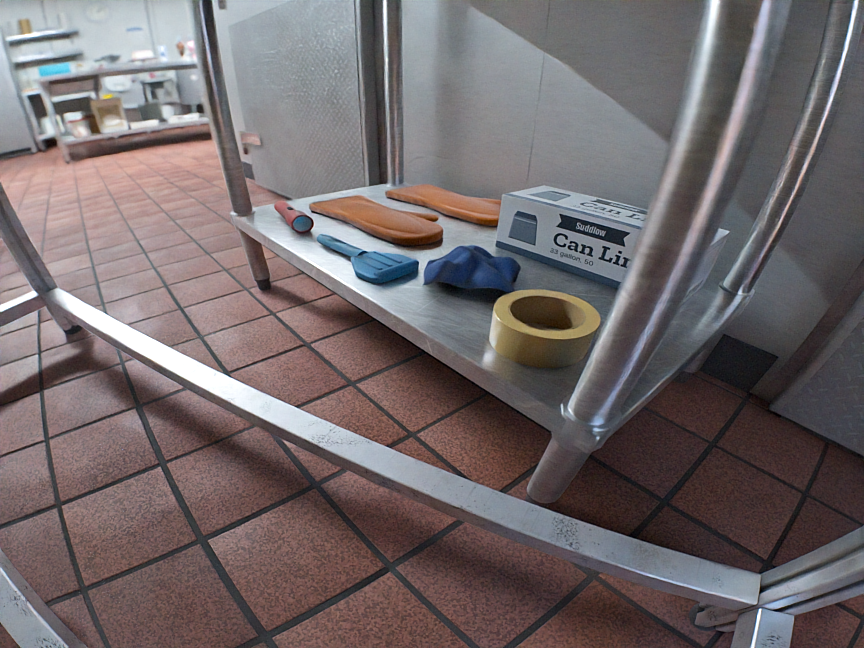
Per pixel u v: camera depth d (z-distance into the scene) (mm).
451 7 734
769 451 538
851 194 427
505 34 687
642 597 367
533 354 396
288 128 1404
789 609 232
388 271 561
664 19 486
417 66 887
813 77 352
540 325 473
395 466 403
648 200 658
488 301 522
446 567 415
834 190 441
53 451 530
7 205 609
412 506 488
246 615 355
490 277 520
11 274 1086
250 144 1743
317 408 641
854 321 453
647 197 657
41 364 717
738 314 562
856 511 420
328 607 371
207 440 575
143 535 429
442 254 653
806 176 413
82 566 378
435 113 922
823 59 329
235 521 461
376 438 588
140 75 4808
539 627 349
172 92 5207
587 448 340
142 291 983
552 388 378
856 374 470
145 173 2354
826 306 509
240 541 435
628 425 604
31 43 3720
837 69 324
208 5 566
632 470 528
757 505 457
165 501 476
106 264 1133
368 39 926
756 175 512
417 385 692
